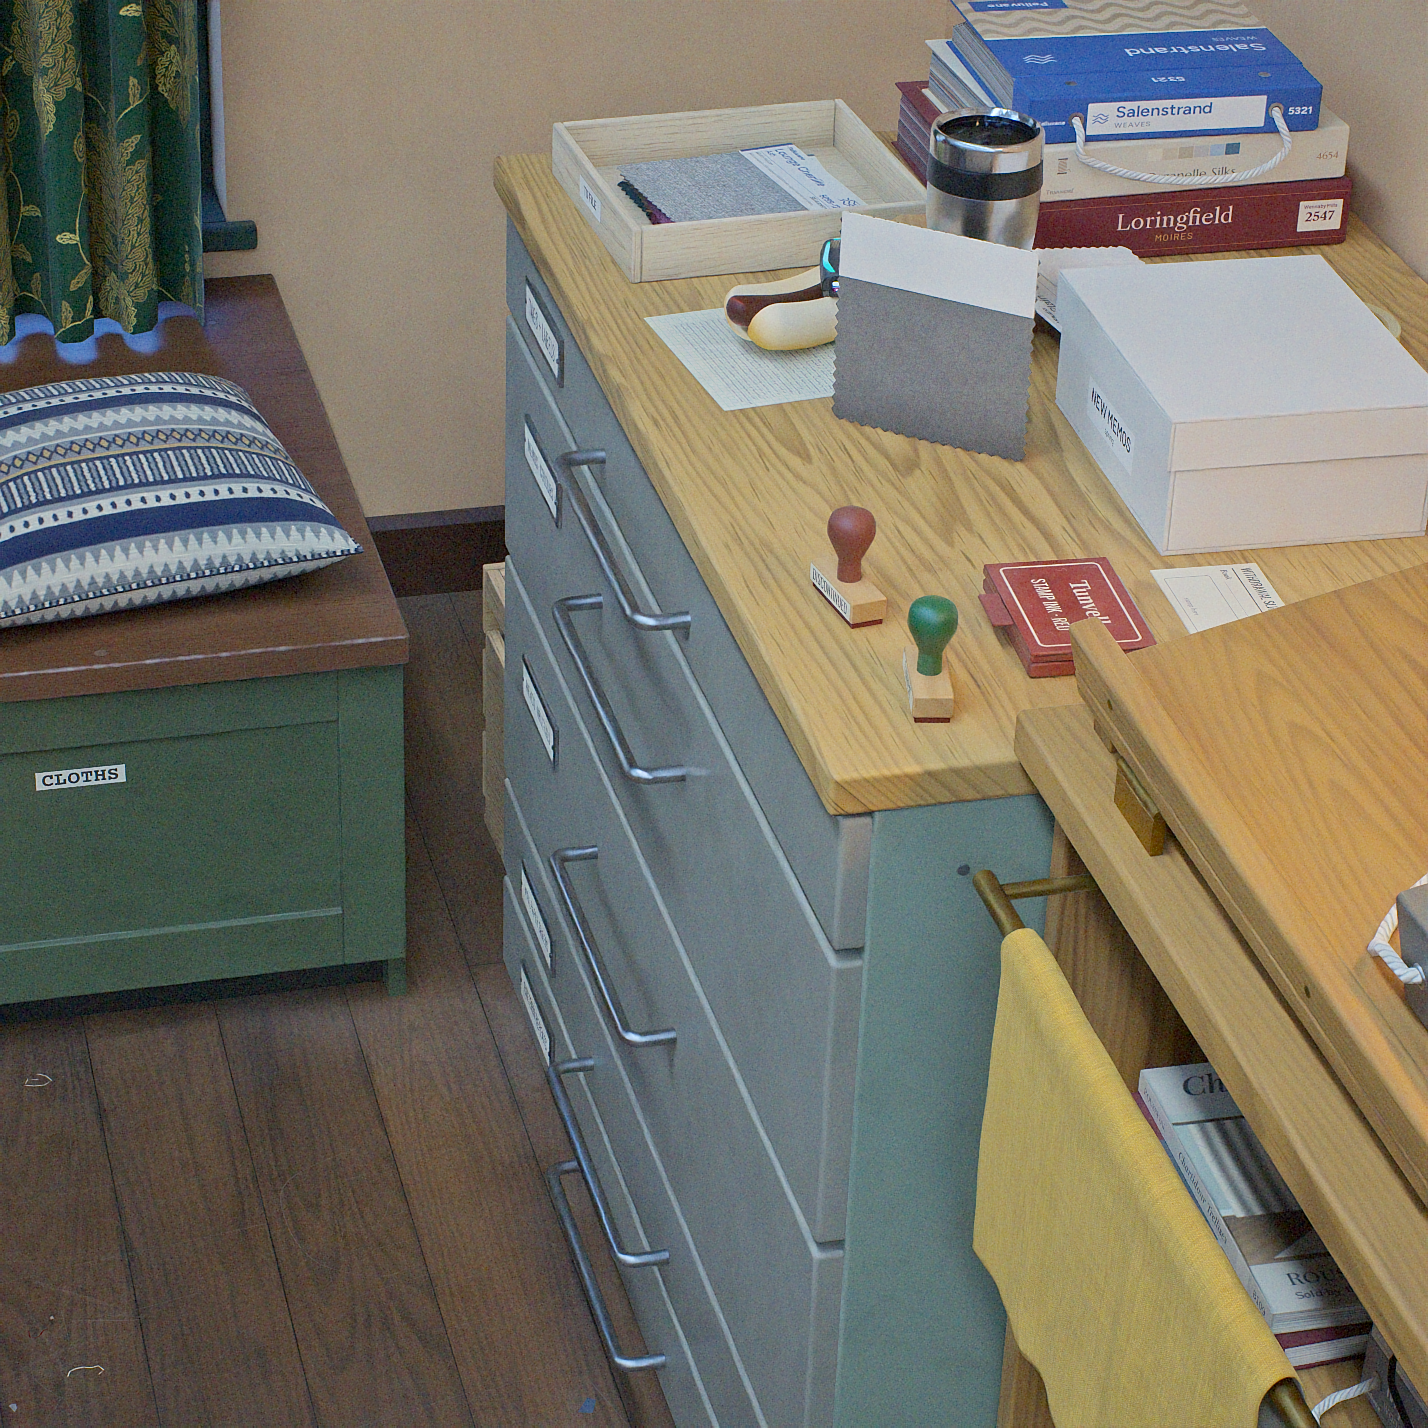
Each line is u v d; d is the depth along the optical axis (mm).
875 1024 2276
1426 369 2700
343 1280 3115
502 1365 3027
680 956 2664
